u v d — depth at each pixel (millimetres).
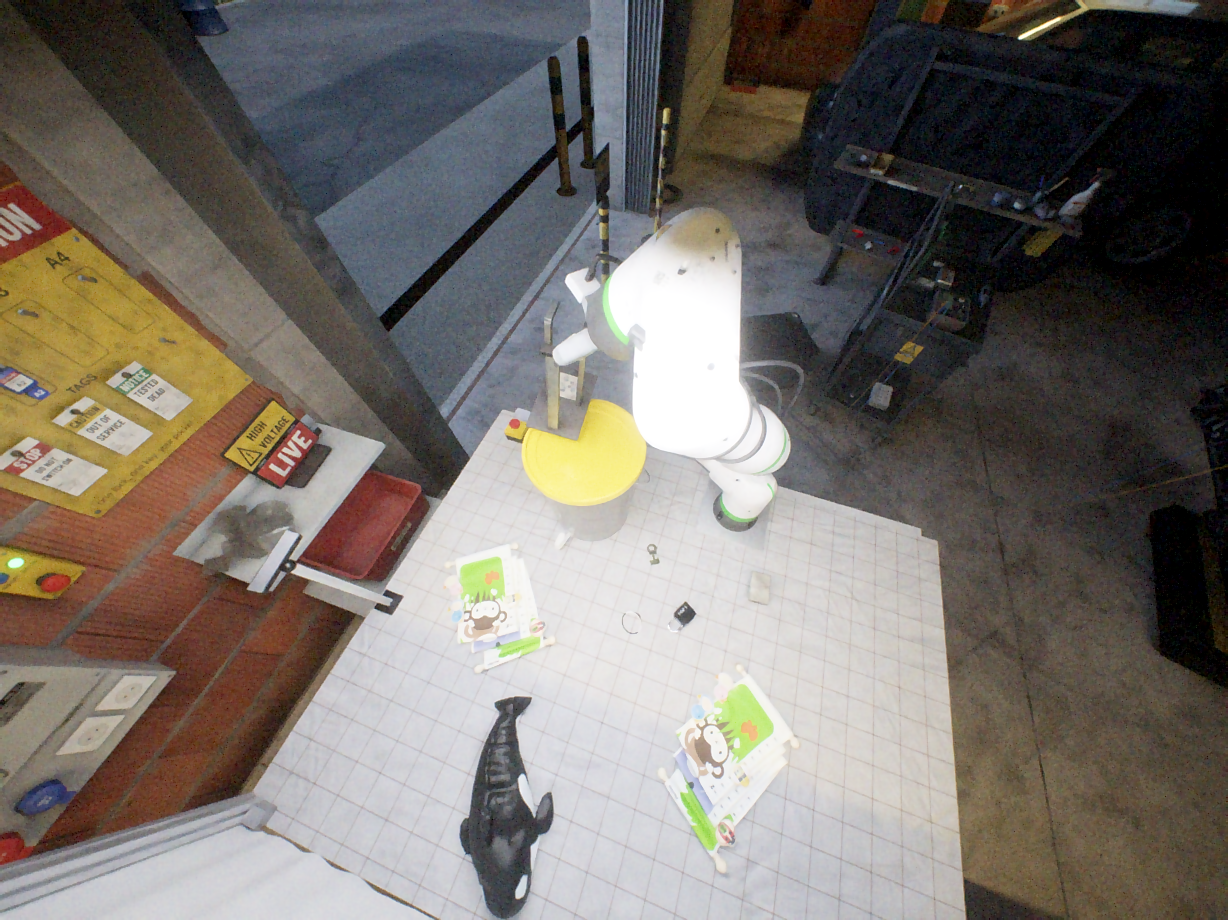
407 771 929
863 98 2610
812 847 879
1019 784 1637
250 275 1084
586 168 4428
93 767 999
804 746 976
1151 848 1540
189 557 1148
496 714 994
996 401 2757
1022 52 2121
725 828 880
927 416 2668
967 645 1916
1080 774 1659
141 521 1023
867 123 2706
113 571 999
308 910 706
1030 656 1897
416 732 969
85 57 685
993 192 2574
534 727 982
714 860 846
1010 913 1437
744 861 864
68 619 940
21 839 876
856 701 1030
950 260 2159
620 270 404
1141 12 2766
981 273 2103
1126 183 2283
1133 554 2186
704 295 330
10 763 811
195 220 944
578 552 1219
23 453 790
